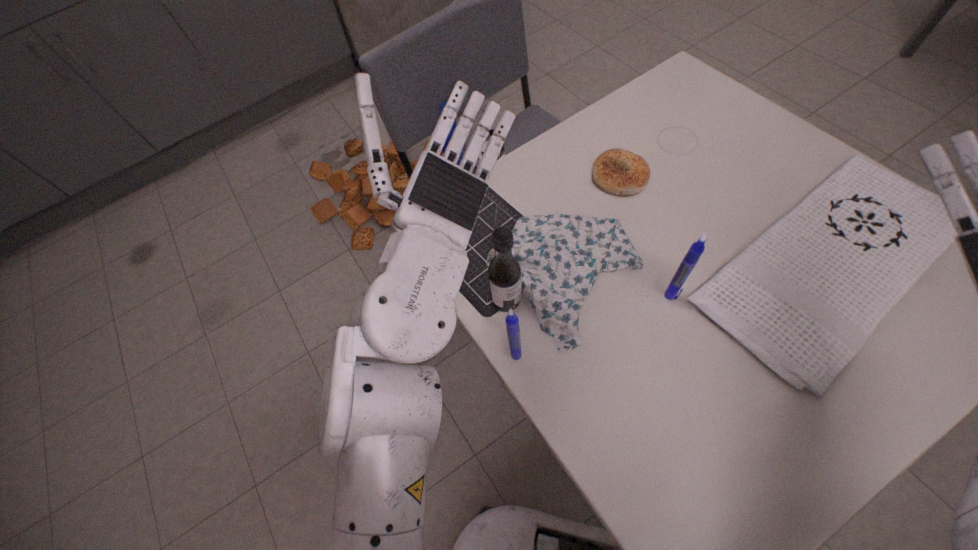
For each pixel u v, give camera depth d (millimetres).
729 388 575
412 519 347
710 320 623
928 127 1611
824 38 1914
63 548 1306
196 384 1513
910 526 1057
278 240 1782
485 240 741
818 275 616
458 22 998
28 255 1942
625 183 730
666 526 511
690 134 796
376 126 425
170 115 1856
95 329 1690
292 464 1334
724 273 638
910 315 588
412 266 367
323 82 2187
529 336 649
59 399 1559
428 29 969
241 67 1875
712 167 753
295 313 1598
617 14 2202
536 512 860
